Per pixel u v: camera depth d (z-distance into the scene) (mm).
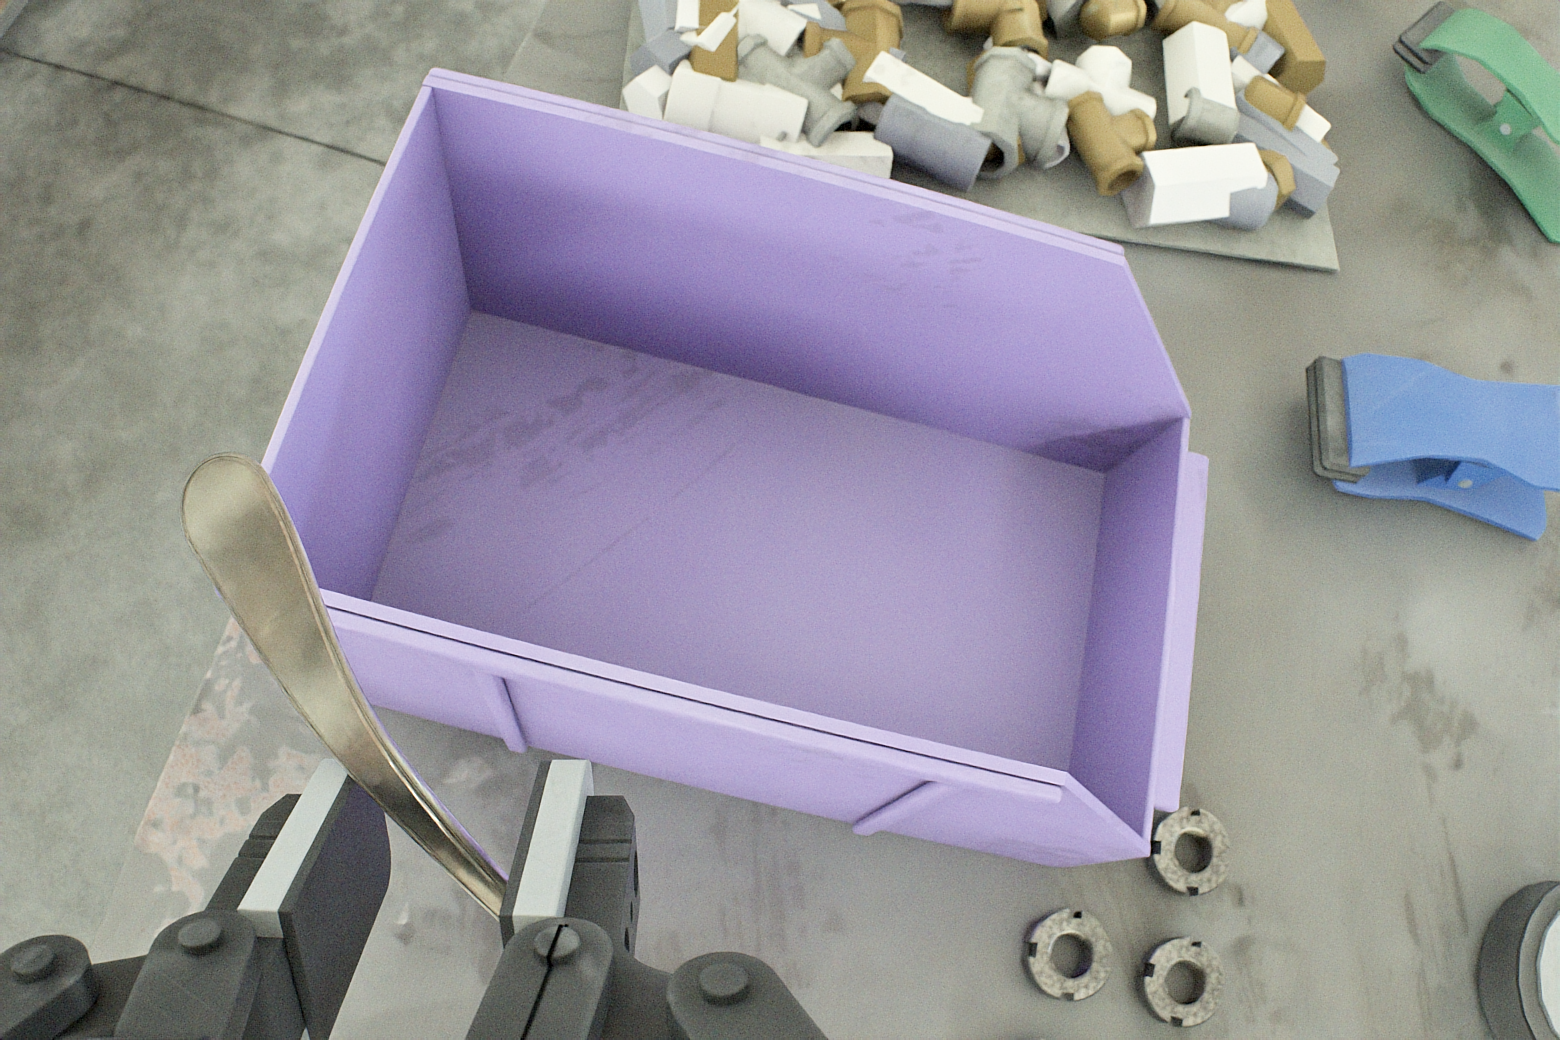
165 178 1342
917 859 365
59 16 1404
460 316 390
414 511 376
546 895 136
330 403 284
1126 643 365
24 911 1045
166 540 1194
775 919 353
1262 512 426
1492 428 399
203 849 334
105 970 125
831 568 390
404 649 251
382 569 368
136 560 1182
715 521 390
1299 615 414
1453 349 468
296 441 267
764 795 351
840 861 362
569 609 373
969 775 254
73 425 1221
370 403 316
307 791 155
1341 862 384
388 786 157
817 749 253
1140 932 367
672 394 404
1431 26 499
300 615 164
